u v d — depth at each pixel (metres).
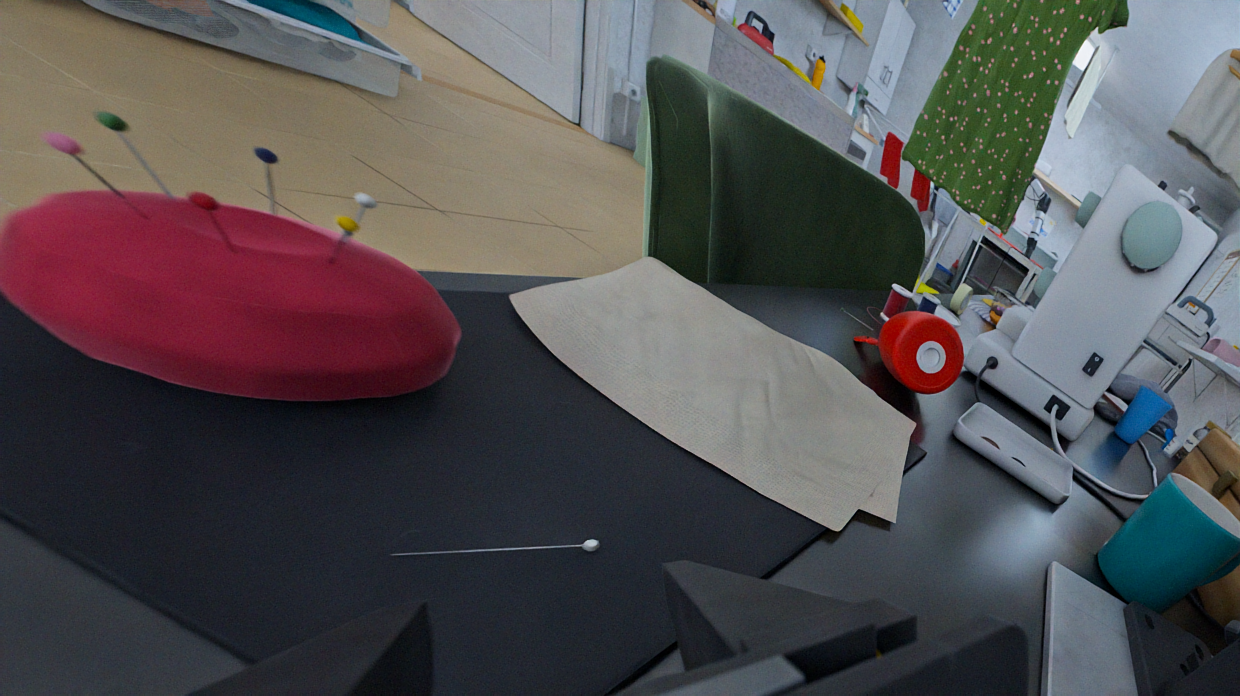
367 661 0.063
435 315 0.142
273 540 0.105
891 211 0.680
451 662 0.107
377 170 1.262
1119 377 1.340
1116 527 0.445
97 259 0.098
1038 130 1.645
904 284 0.760
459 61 2.199
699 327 0.217
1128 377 1.354
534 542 0.136
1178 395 2.312
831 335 0.405
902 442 0.303
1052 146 4.081
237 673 0.060
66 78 0.934
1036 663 0.228
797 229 0.564
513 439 0.157
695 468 0.193
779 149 0.482
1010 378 0.547
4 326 0.107
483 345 0.180
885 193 0.658
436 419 0.147
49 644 0.082
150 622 0.090
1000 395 0.571
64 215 0.099
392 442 0.135
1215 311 2.619
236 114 1.123
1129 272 0.471
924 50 3.928
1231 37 2.135
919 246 0.733
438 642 0.108
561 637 0.122
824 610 0.085
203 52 1.225
